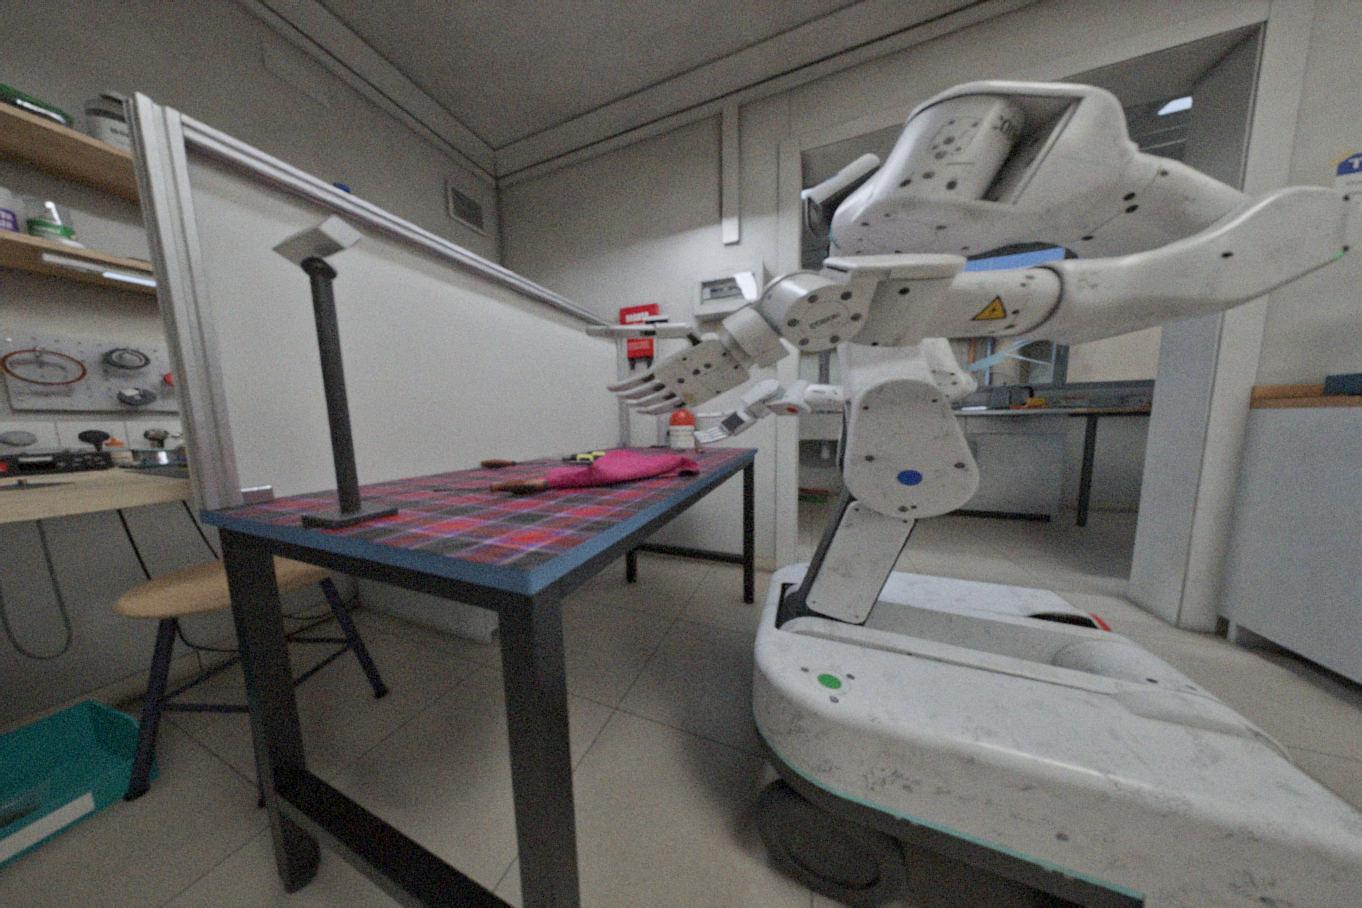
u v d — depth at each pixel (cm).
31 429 74.2
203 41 96.8
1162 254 30.6
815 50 125.3
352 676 94.7
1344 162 88.7
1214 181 31.1
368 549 31.4
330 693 88.8
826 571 62.0
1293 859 31.1
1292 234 28.8
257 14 105.1
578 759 70.2
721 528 161.3
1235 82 96.5
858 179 53.6
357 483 38.6
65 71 79.1
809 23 120.1
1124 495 238.9
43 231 72.6
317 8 112.8
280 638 48.6
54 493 43.8
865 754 43.7
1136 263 31.2
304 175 51.1
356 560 34.1
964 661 52.5
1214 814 33.0
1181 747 38.9
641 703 83.9
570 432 113.1
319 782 49.5
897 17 115.7
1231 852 32.5
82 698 81.8
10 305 74.1
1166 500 113.1
